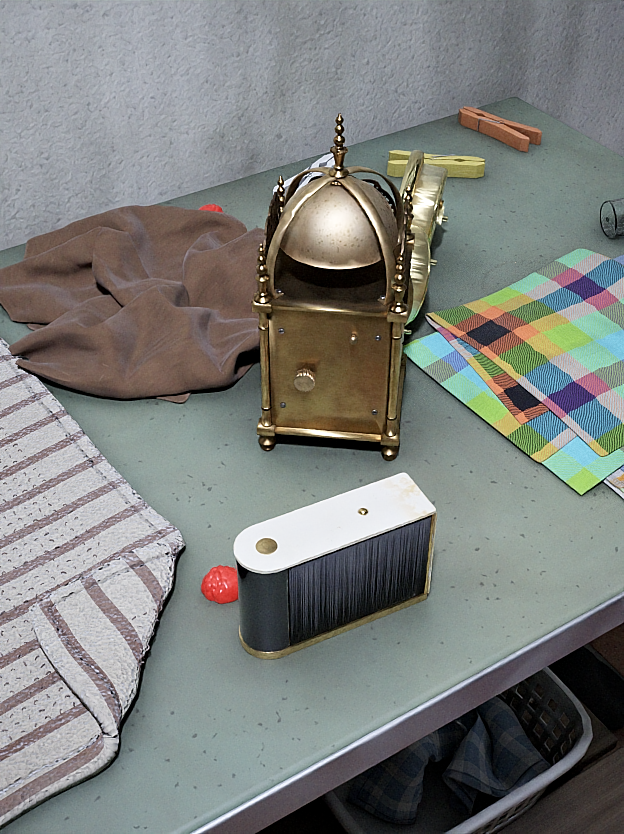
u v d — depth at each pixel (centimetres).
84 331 64.2
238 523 57.7
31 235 79.5
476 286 74.0
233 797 46.0
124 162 80.3
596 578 54.9
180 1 75.8
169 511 58.3
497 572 55.2
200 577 55.0
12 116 73.9
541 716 110.4
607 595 54.2
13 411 63.3
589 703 130.9
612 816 102.3
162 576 53.3
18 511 57.6
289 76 83.9
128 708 49.2
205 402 65.0
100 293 72.7
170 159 82.3
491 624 52.8
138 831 44.9
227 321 69.6
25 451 60.8
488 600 53.9
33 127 75.1
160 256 76.2
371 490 51.1
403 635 52.3
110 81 76.3
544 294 70.6
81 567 54.7
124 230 74.5
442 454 61.7
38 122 75.1
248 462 61.2
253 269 71.2
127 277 72.0
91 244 73.0
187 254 72.7
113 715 47.5
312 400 59.6
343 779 49.1
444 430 63.2
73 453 60.6
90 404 64.8
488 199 82.5
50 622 51.0
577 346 66.1
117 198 81.7
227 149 84.5
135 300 68.1
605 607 54.0
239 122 83.8
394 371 57.4
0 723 48.0
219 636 52.2
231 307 71.0
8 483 59.1
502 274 75.1
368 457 61.5
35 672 50.0
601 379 63.8
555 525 57.6
